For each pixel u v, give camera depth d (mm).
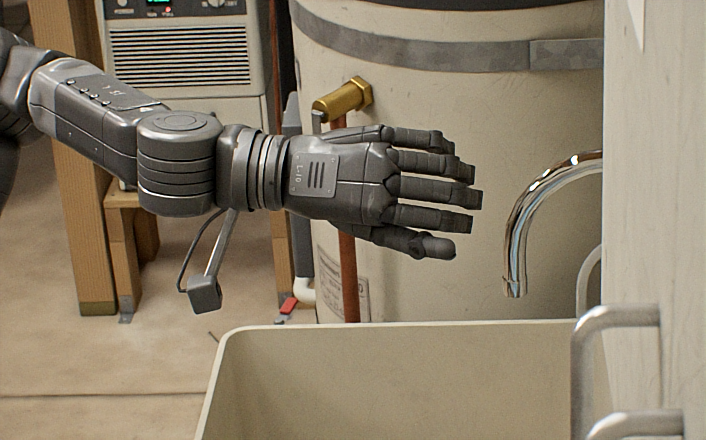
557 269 1937
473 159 1866
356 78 1880
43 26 3320
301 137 1199
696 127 485
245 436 1947
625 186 730
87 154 1289
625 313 602
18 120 1416
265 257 3856
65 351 3519
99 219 3530
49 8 3300
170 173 1189
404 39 1820
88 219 3532
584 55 1790
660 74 577
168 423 3237
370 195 1152
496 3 1769
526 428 1935
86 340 3556
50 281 3817
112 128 1241
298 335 1903
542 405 1920
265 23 3436
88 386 3383
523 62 1802
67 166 3472
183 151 1182
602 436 540
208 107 3429
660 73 577
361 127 1177
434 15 1792
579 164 1462
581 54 1789
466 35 1793
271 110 3496
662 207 582
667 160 563
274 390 1937
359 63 1877
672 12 537
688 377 521
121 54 3380
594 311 605
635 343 702
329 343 1904
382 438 1955
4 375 3445
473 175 1188
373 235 1175
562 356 1889
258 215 4063
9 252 3968
